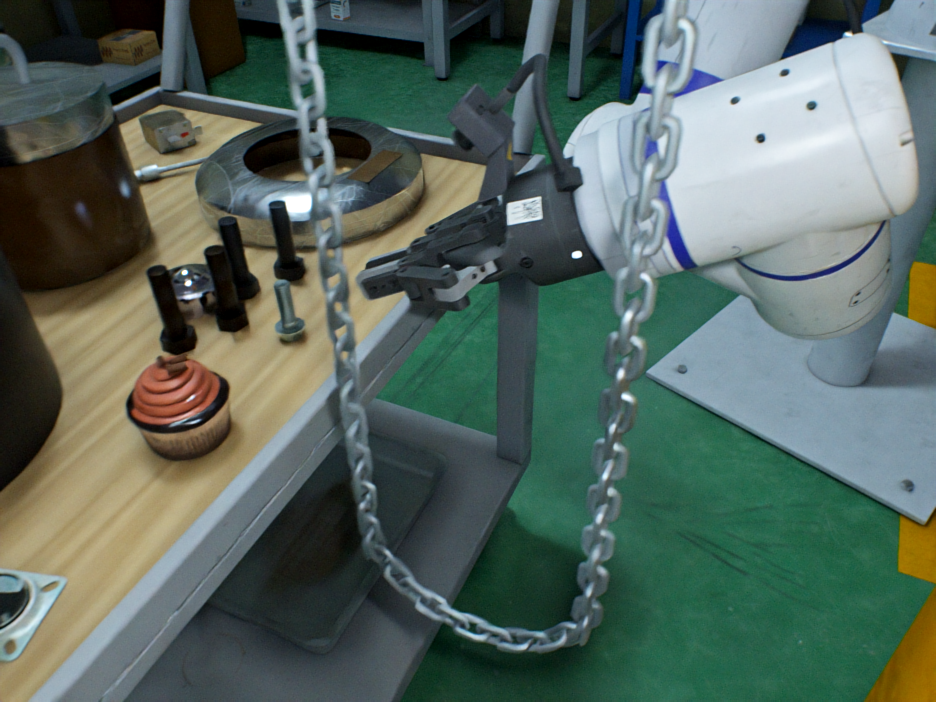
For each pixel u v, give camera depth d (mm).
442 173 835
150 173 825
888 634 1070
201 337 612
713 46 542
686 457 1337
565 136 2415
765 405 1415
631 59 2563
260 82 2847
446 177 828
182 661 859
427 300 496
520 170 798
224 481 493
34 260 642
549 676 1031
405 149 786
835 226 414
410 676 858
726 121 404
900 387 1448
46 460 510
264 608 905
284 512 1017
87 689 381
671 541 1199
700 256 439
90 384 570
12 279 510
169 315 579
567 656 1052
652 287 285
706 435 1378
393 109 2617
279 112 936
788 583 1136
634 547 1191
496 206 558
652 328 1629
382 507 1020
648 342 1592
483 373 1523
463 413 1434
